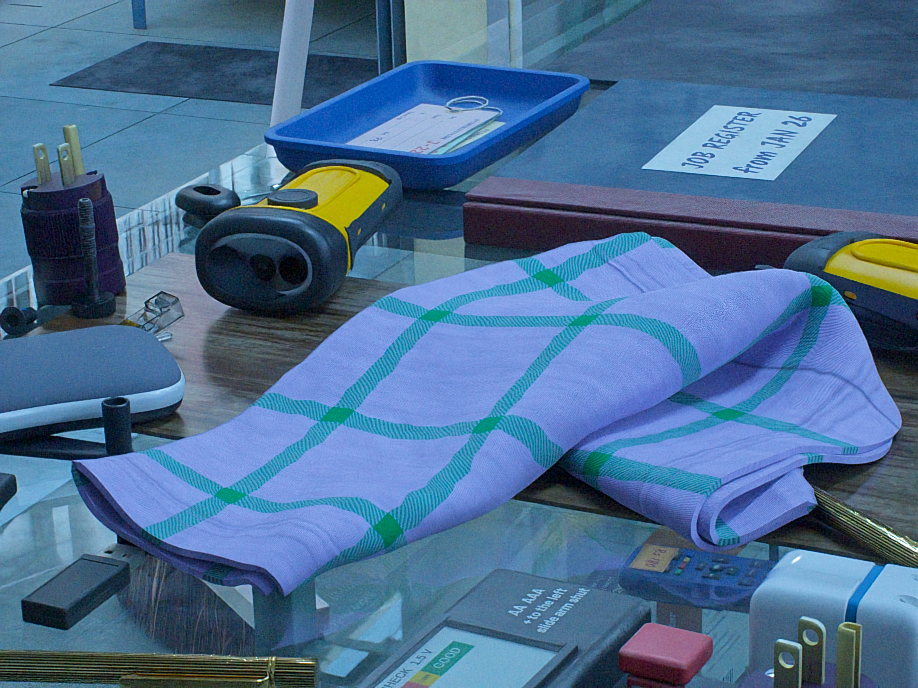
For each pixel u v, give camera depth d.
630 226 0.979
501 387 0.784
